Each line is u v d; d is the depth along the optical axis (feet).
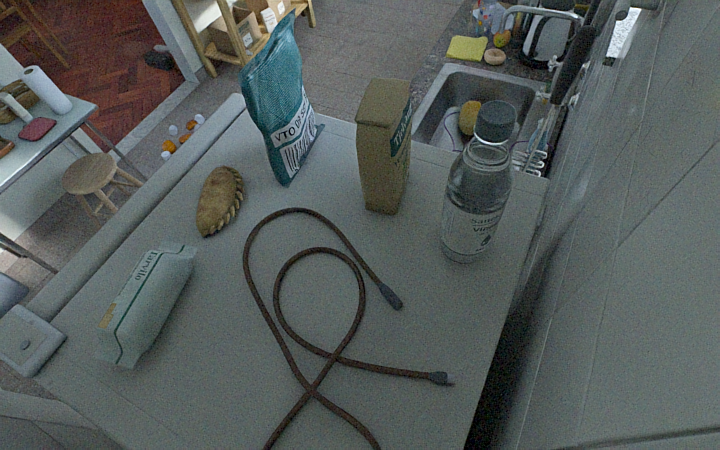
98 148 8.616
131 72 11.103
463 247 1.498
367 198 1.728
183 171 2.131
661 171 0.854
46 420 1.954
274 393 1.427
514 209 1.751
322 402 1.355
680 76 0.973
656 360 0.578
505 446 1.328
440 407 1.347
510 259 1.620
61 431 1.926
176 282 1.618
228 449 1.343
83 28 12.776
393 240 1.727
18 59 12.129
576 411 0.813
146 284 1.533
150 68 11.115
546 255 2.059
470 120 5.118
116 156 9.248
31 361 1.549
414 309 1.546
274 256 1.745
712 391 0.436
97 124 9.979
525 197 1.779
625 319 0.745
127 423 1.423
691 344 0.508
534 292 1.986
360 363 1.429
